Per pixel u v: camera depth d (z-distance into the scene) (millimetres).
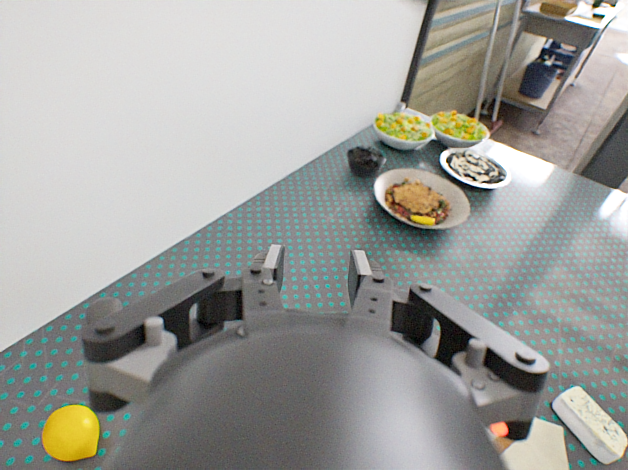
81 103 535
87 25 493
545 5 2924
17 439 533
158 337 109
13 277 579
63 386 594
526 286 874
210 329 143
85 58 511
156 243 799
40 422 553
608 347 770
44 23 454
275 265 163
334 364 54
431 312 134
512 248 970
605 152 2067
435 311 131
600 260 974
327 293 793
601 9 3437
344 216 990
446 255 922
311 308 760
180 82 652
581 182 1268
